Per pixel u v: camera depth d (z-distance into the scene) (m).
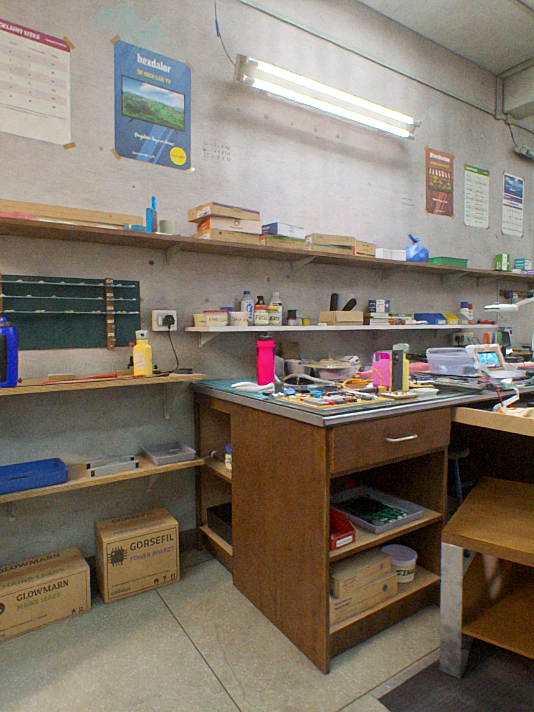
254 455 1.640
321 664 1.357
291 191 2.340
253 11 2.169
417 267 2.658
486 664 1.380
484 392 1.718
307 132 2.379
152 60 1.912
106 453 1.882
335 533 1.481
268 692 1.284
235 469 1.766
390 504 1.725
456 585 1.305
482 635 1.276
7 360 1.461
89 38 1.773
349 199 2.563
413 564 1.623
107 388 1.873
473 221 3.223
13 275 1.662
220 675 1.349
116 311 1.873
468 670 1.358
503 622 1.331
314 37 2.376
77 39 1.750
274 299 2.312
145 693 1.285
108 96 1.822
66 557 1.721
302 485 1.402
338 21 2.460
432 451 1.579
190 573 1.910
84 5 1.758
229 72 2.114
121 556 1.724
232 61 2.054
